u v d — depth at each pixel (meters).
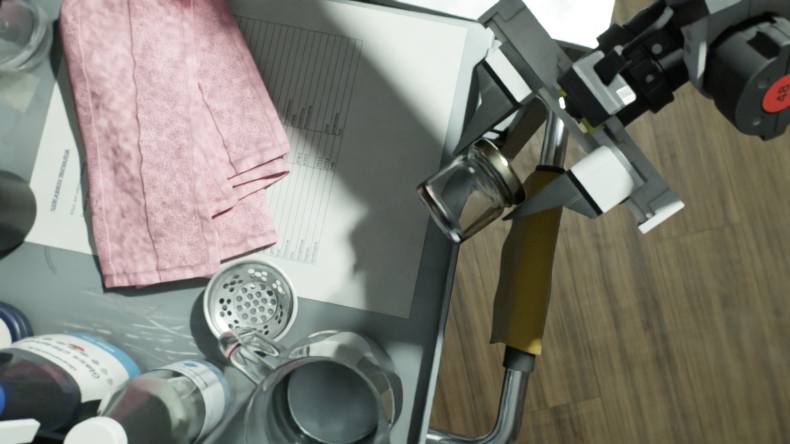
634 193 0.492
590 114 0.411
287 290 0.636
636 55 0.454
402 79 0.667
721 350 1.497
